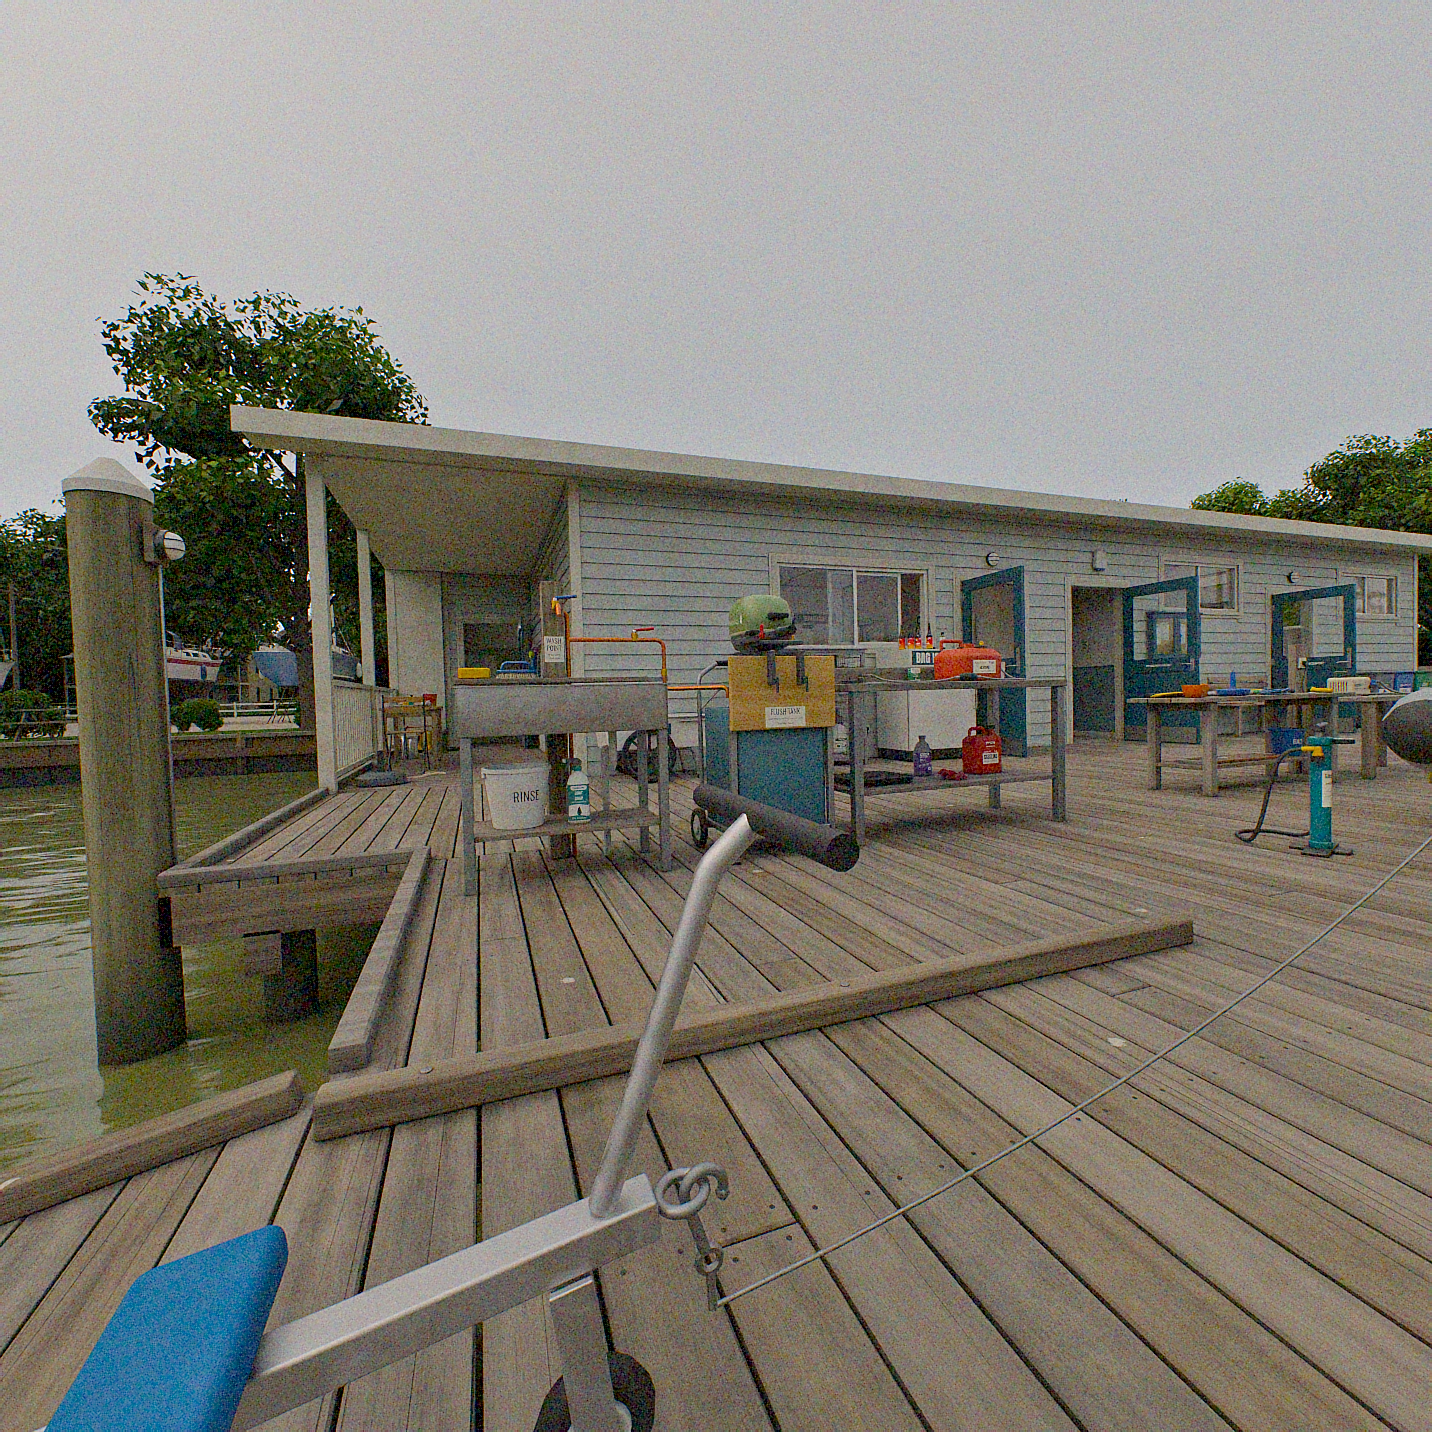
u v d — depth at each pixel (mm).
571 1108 1205
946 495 7108
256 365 16960
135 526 2836
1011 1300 803
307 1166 1071
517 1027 1507
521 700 2596
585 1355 591
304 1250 905
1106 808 4004
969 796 4587
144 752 2836
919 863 2843
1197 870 2628
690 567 6726
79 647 2745
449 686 10685
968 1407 685
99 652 2746
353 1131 1143
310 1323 550
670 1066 1332
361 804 5038
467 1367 740
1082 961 1739
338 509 16799
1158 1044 1364
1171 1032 1410
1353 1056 1302
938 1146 1077
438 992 1702
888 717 7225
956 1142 1086
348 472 5958
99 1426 447
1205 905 2216
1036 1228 909
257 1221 962
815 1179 1012
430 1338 553
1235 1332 756
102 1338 516
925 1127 1130
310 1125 1191
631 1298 820
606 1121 1165
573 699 2666
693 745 6010
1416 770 5284
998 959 1647
